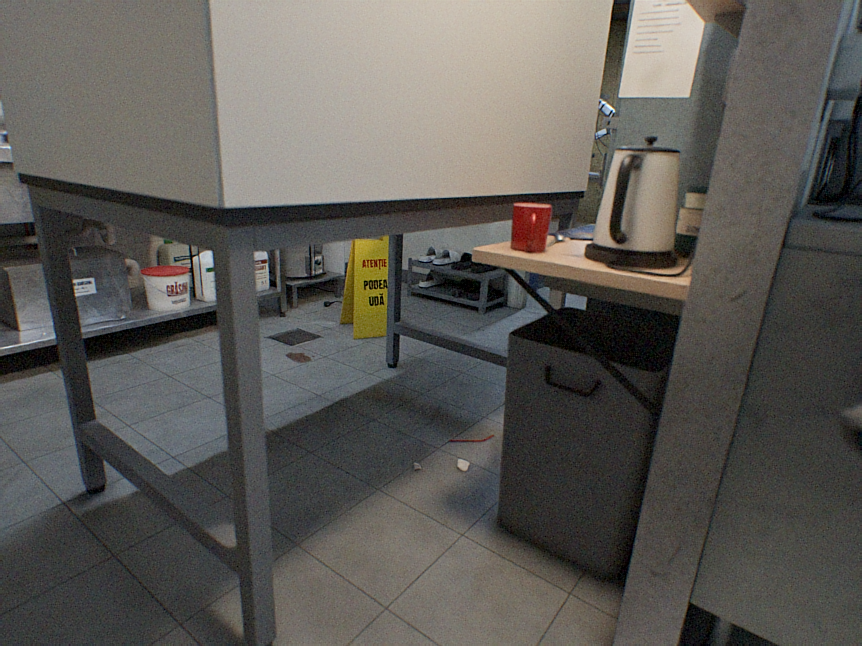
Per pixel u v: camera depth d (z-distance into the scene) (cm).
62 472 152.8
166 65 71.3
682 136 157.2
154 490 113.1
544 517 129.7
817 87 67.1
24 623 105.0
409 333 228.1
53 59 92.8
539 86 132.2
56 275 124.7
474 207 123.9
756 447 86.7
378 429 186.1
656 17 154.3
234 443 86.5
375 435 182.0
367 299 275.1
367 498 148.6
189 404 196.7
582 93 153.2
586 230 151.3
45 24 91.7
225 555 98.3
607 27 156.6
